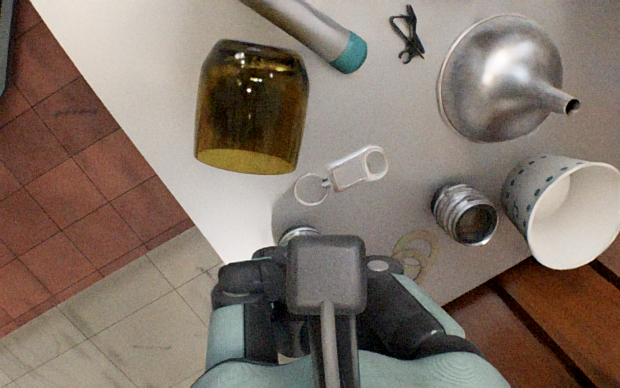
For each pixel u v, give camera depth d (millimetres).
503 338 470
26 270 1366
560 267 447
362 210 462
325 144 429
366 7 391
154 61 376
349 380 128
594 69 452
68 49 360
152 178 1335
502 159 470
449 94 417
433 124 442
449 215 435
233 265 233
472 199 430
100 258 1396
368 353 155
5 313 1404
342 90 413
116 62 370
